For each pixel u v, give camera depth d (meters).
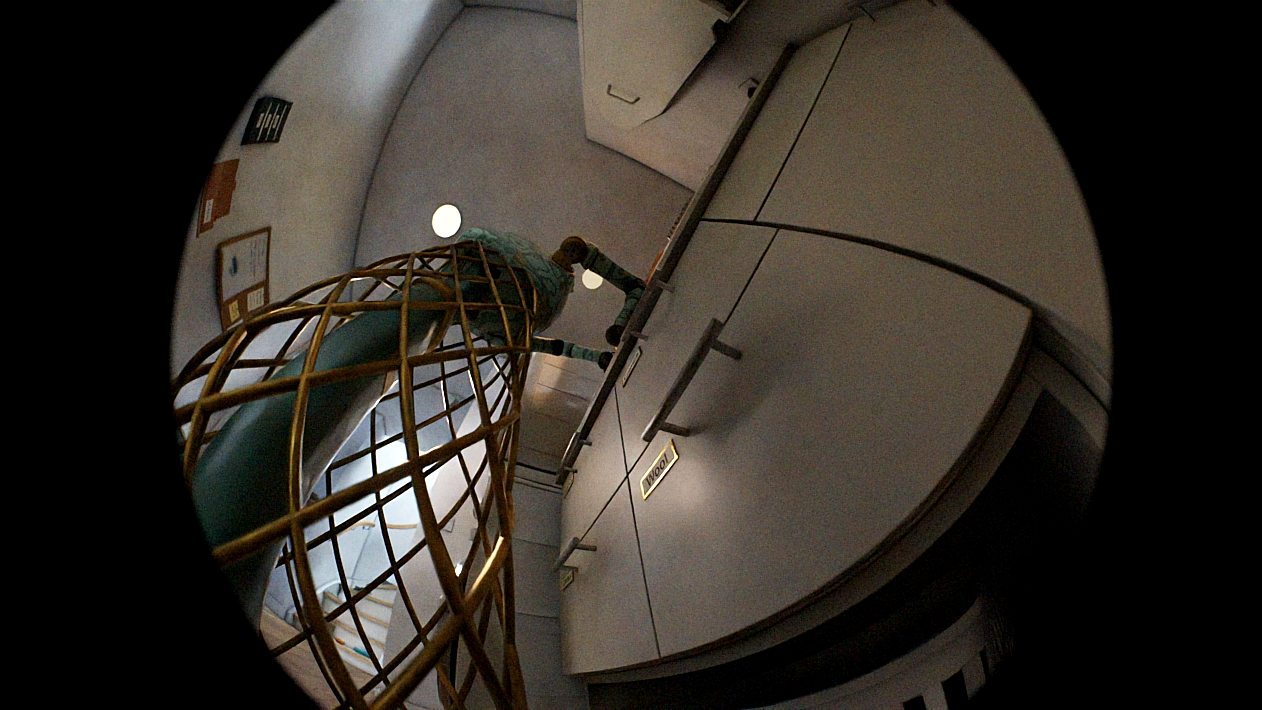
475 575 0.439
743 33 0.321
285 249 0.796
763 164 0.316
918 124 0.097
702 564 0.192
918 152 0.104
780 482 0.165
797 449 0.163
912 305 0.113
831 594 0.120
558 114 1.608
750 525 0.171
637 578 0.260
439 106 1.325
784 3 0.181
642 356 0.495
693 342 0.346
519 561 0.524
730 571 0.166
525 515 0.643
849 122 0.172
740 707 0.271
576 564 0.432
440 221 1.760
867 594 0.099
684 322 0.388
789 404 0.183
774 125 0.313
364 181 1.363
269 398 0.090
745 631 0.141
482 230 0.574
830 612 0.112
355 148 1.032
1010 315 0.054
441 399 2.562
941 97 0.066
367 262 1.778
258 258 0.545
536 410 1.026
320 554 1.053
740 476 0.200
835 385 0.153
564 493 0.666
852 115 0.167
